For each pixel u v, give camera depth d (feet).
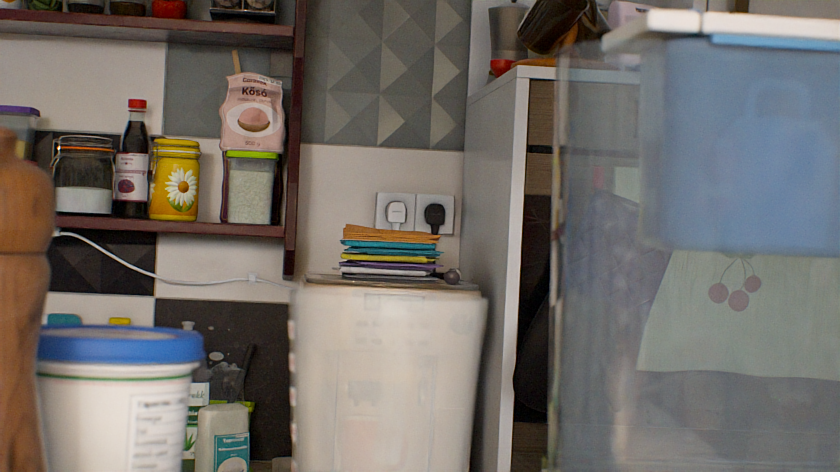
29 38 8.930
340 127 9.123
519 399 7.130
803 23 2.246
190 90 9.041
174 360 2.316
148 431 2.315
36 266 2.071
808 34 2.248
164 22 8.355
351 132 9.132
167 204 8.403
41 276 2.080
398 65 9.150
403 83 9.160
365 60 9.132
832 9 7.402
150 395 2.310
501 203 7.532
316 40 9.115
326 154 9.108
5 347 2.050
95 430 2.280
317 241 9.109
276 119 8.552
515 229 7.252
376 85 9.152
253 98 8.544
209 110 9.051
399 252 7.694
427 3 9.171
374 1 9.139
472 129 8.814
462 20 9.177
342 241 7.670
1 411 2.043
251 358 9.079
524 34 8.844
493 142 7.918
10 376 2.057
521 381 7.098
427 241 7.999
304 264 9.103
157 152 8.393
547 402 7.113
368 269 7.546
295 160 8.477
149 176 8.414
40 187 2.067
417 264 7.600
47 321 8.819
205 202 9.042
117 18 8.330
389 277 7.551
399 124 9.151
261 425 9.089
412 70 9.155
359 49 9.134
